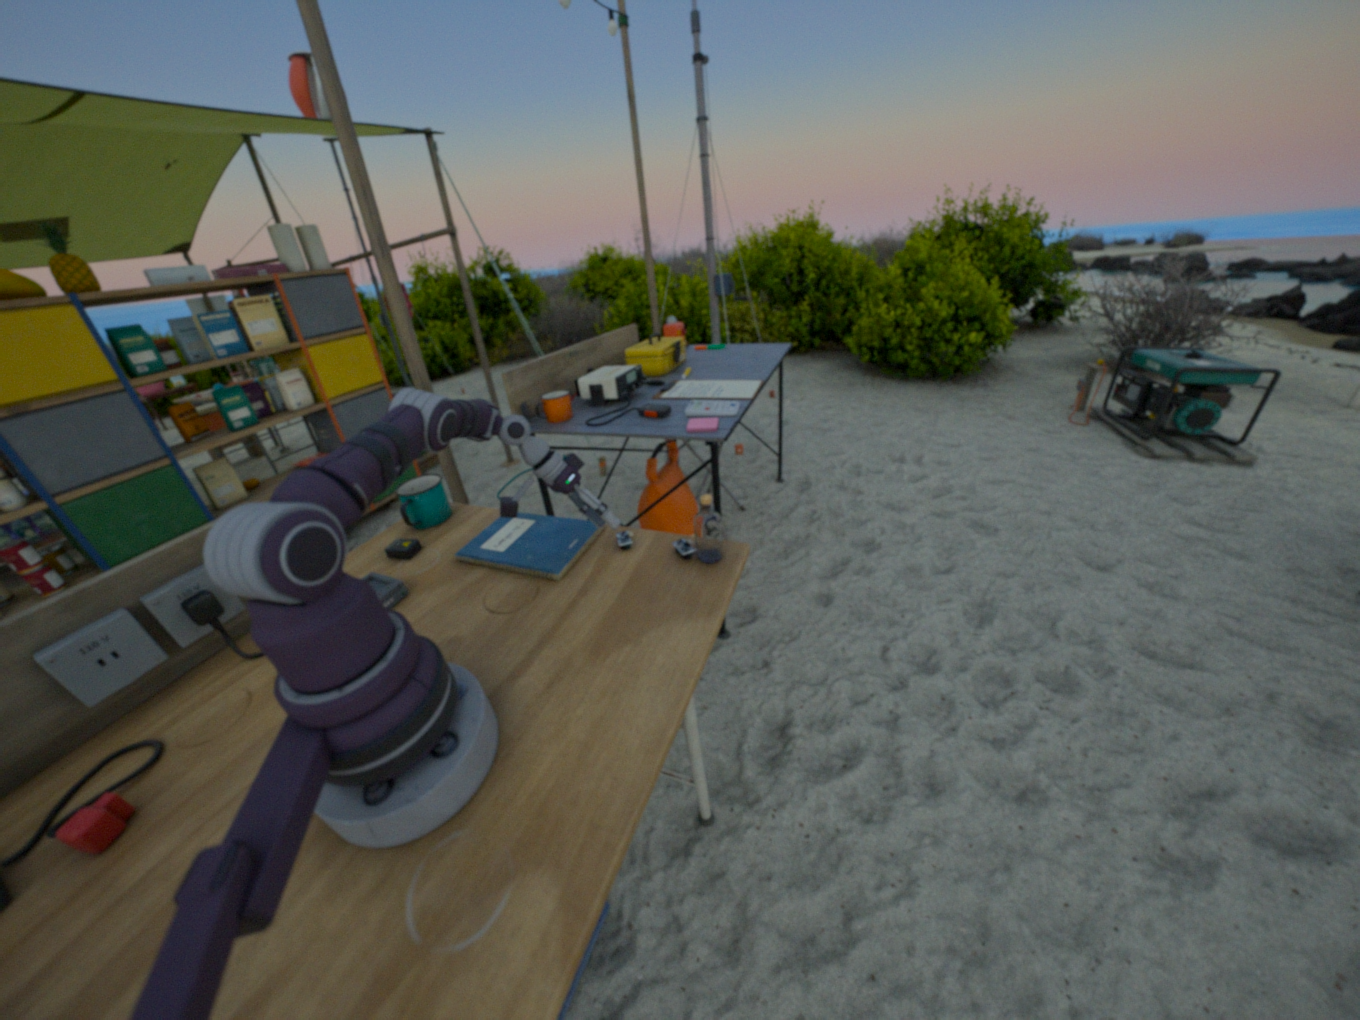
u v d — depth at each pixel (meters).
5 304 1.155
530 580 0.644
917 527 1.885
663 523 1.674
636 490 2.499
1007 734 1.030
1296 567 1.358
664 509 1.653
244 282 1.748
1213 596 1.305
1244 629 1.176
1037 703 1.089
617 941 0.770
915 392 3.593
